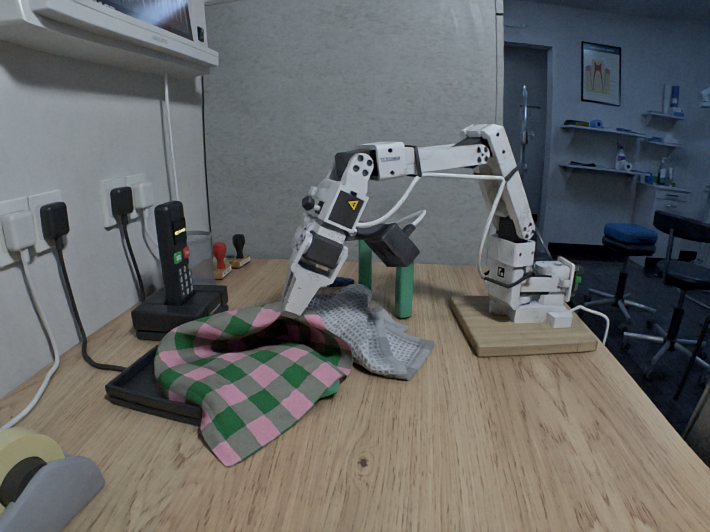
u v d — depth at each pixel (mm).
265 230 854
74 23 327
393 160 360
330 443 318
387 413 357
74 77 424
